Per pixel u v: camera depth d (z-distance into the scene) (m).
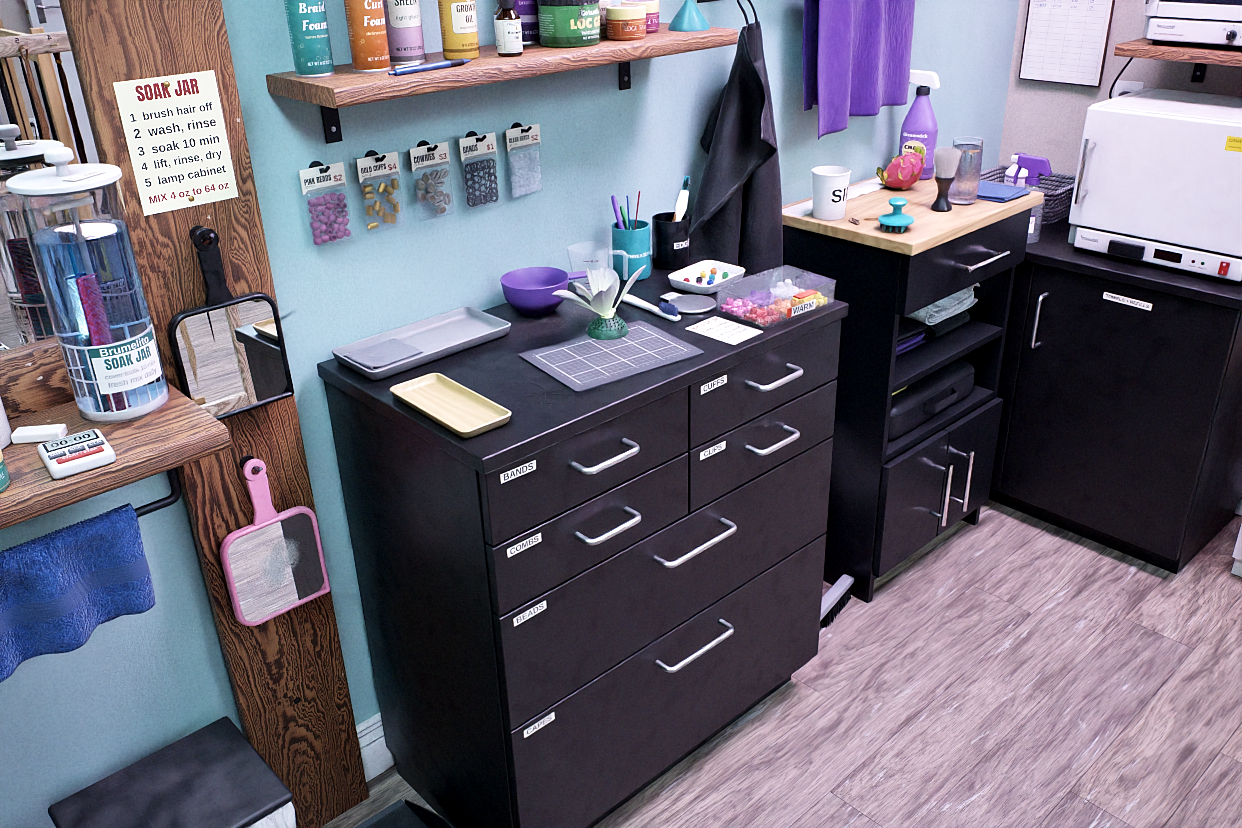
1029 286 2.534
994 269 2.355
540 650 1.561
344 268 1.654
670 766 2.026
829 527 2.498
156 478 1.548
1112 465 2.524
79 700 1.574
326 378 1.639
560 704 1.634
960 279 2.261
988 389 2.610
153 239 1.392
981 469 2.644
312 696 1.817
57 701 1.550
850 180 2.515
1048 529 2.751
